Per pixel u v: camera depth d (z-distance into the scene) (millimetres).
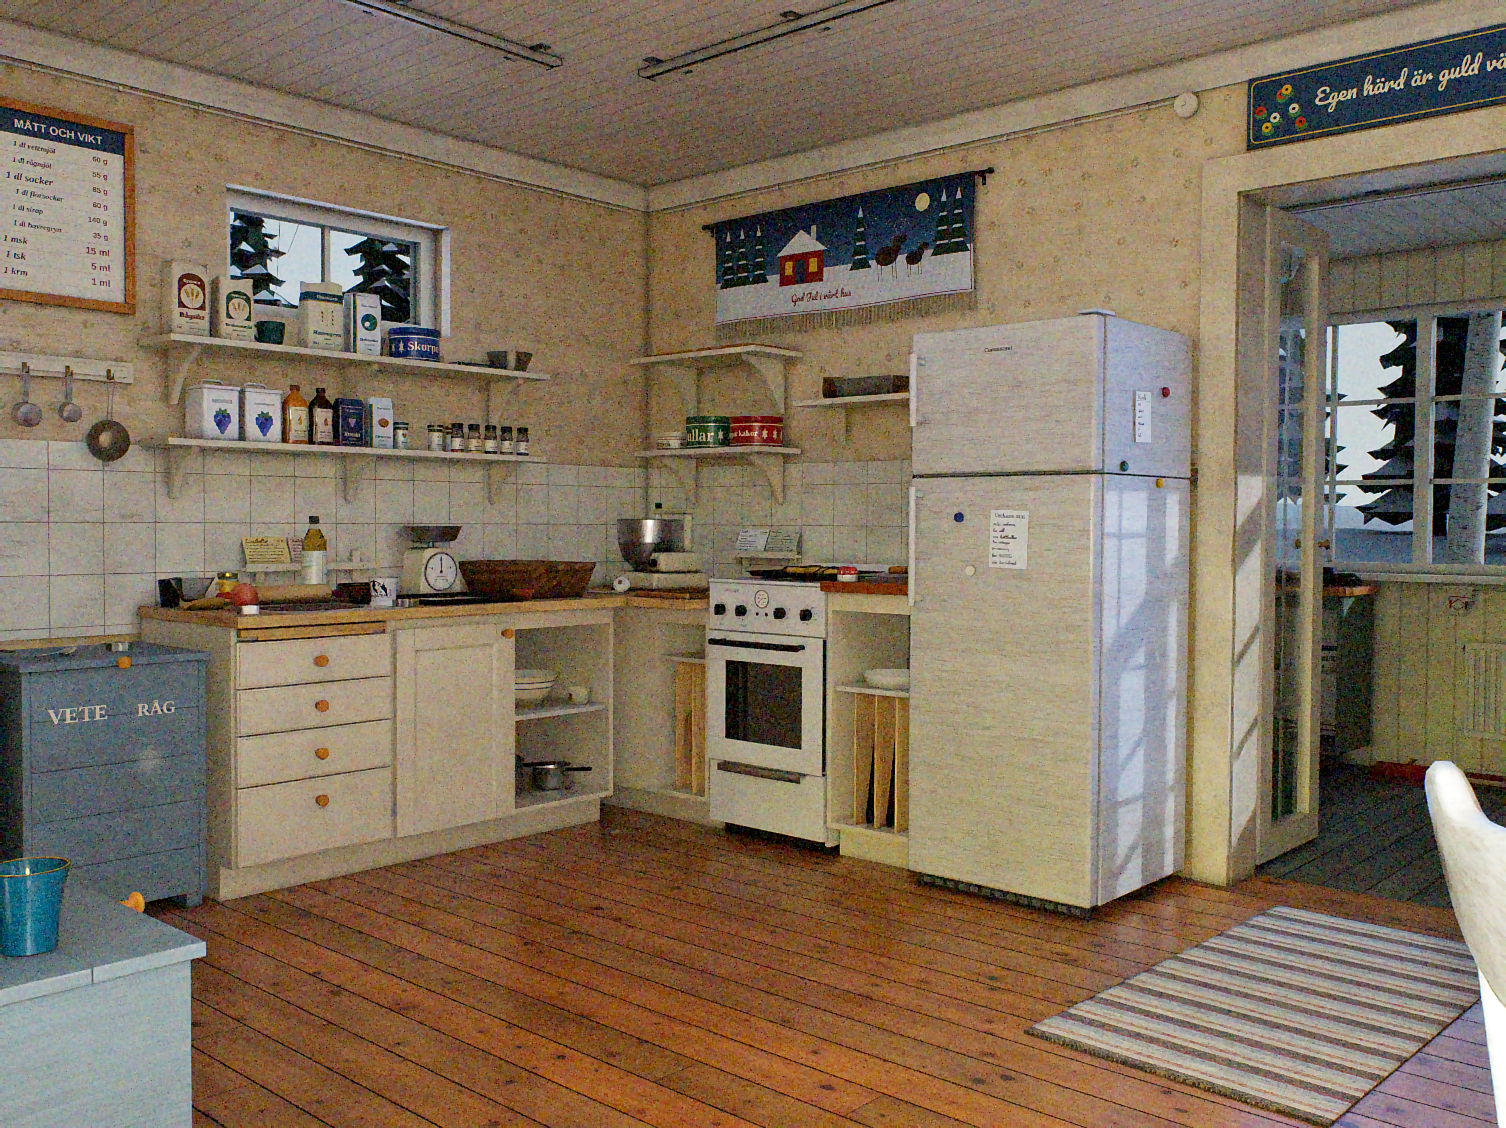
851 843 4238
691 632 4847
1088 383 3504
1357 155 3632
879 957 3258
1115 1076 2563
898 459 4699
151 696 3551
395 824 4021
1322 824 4736
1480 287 5566
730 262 5194
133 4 3540
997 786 3712
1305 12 3551
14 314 3734
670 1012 2885
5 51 3689
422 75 4092
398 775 4014
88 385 3886
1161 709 3832
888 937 3418
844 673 4238
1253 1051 2673
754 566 5154
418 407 4724
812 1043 2717
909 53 3877
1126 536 3643
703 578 5018
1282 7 3518
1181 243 3991
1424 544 5761
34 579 3782
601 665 4693
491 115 4492
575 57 3926
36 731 3339
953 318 4535
